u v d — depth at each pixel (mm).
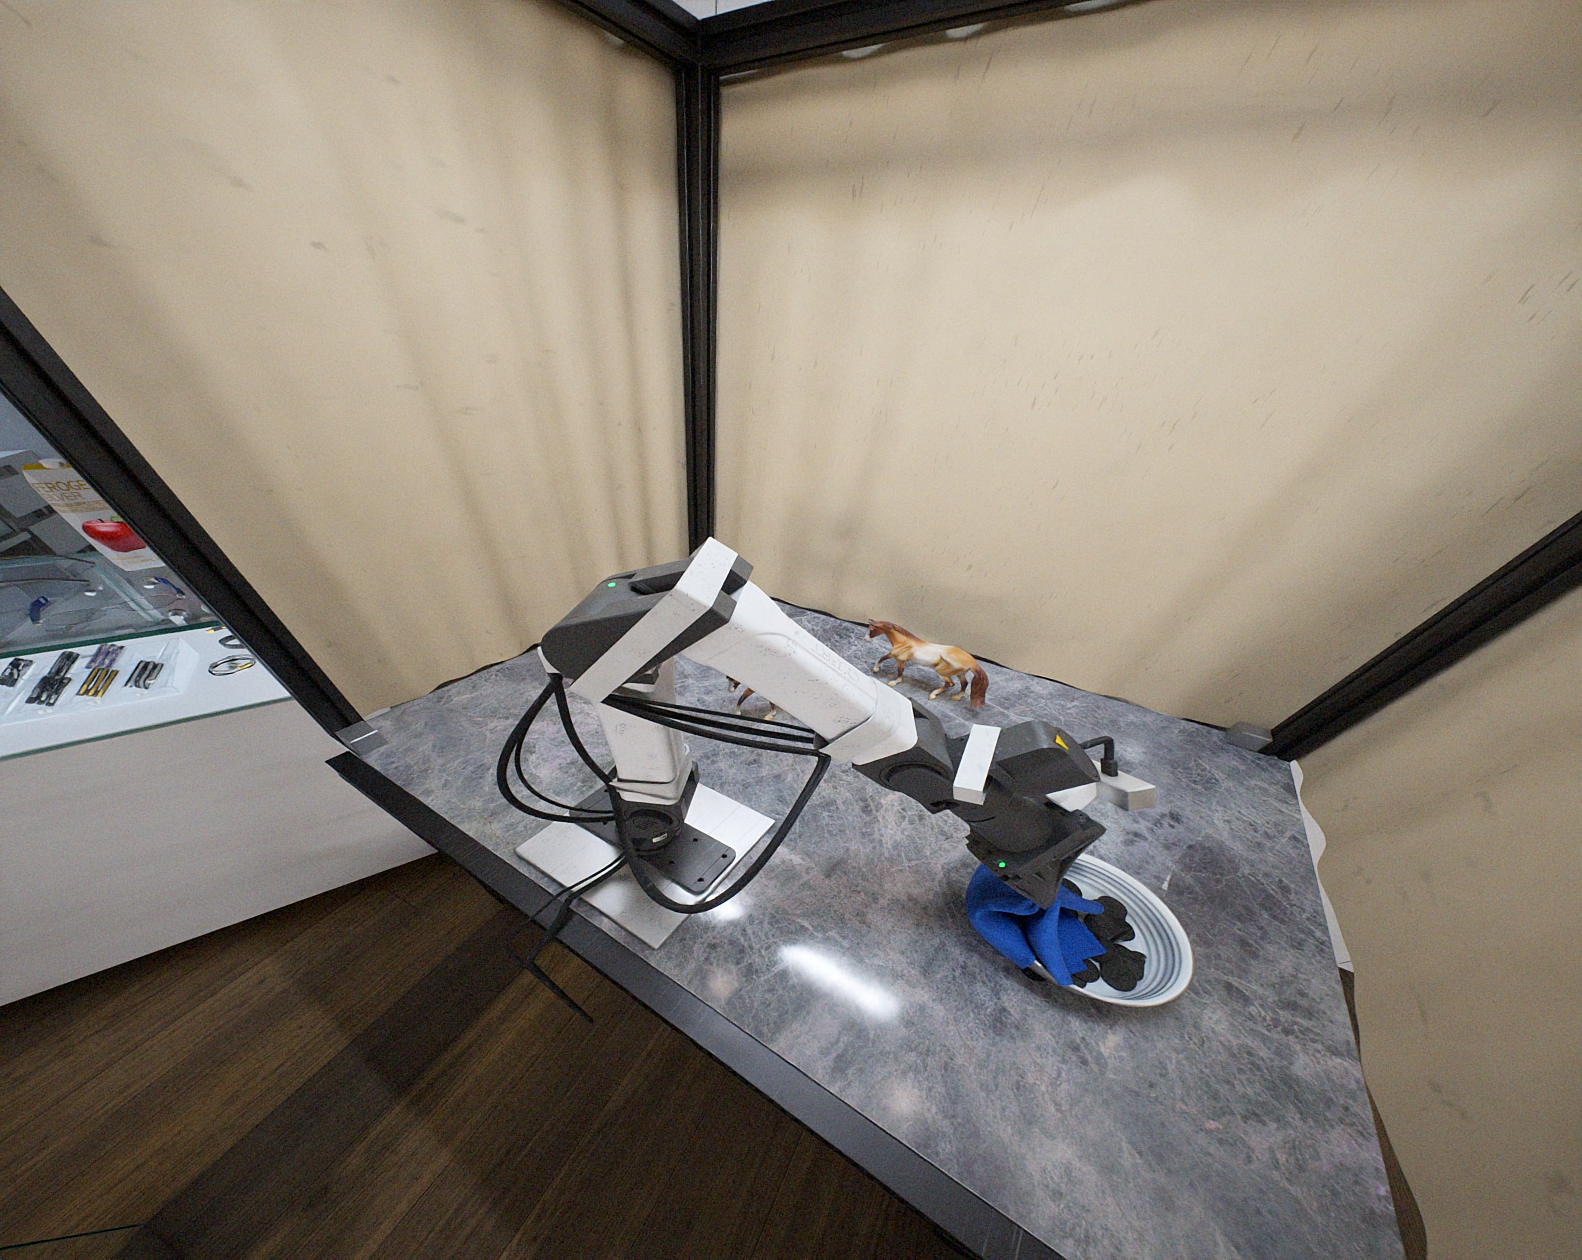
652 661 304
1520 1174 320
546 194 596
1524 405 486
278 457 525
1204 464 634
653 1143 859
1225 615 726
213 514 514
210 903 1009
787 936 501
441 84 484
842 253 696
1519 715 498
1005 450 734
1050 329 628
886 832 615
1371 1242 342
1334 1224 349
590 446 817
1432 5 397
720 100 661
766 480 975
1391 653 637
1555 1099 322
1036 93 525
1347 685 682
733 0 758
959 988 467
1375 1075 416
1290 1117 398
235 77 397
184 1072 910
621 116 621
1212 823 652
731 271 784
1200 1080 416
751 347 836
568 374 732
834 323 754
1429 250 463
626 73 600
